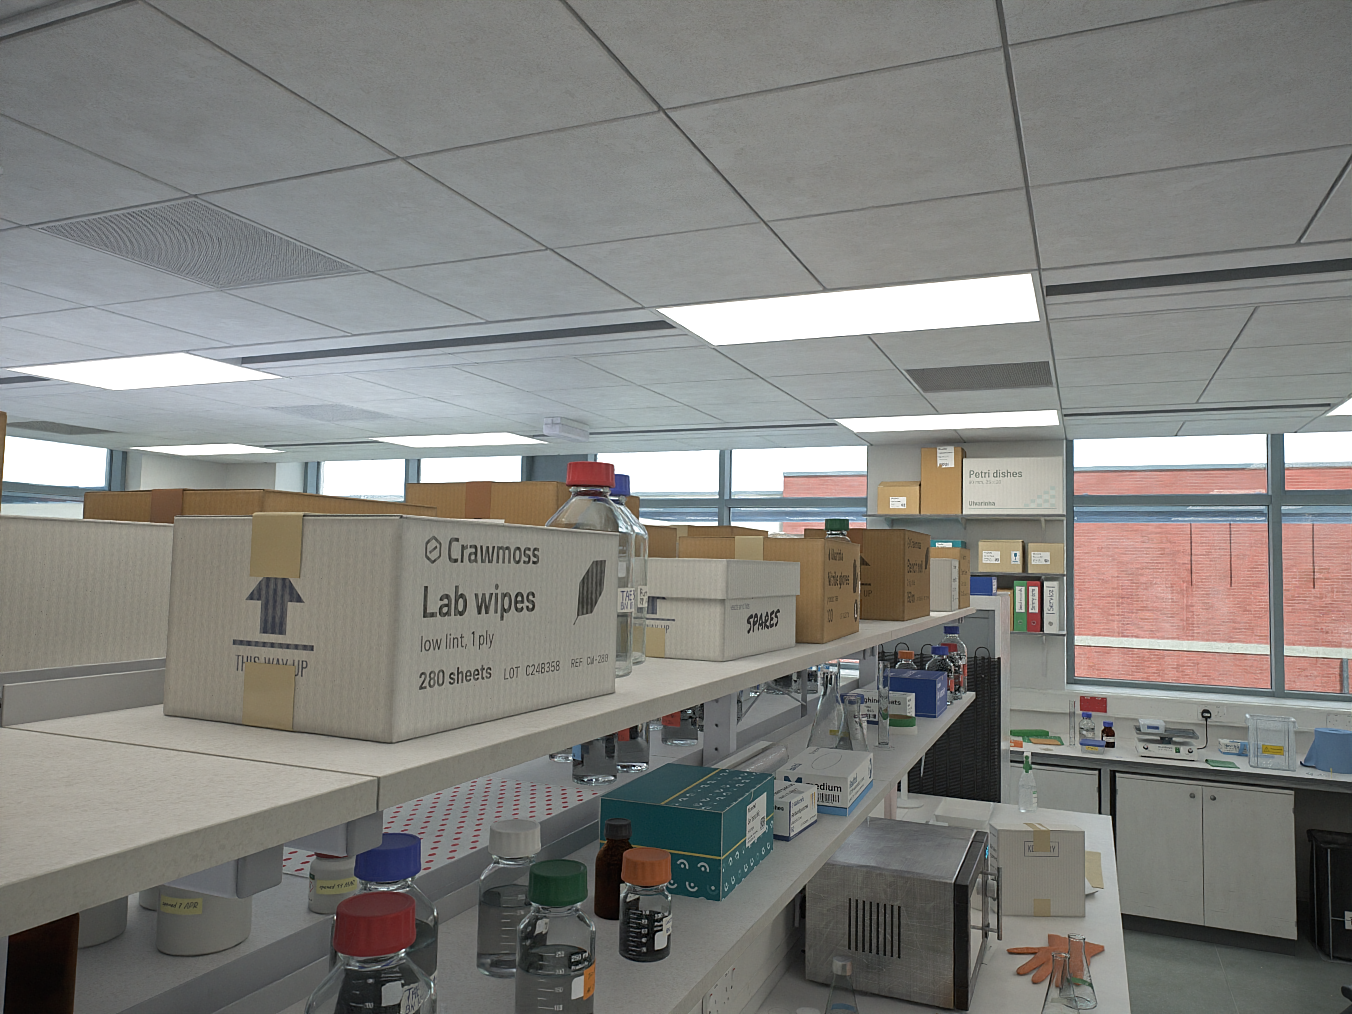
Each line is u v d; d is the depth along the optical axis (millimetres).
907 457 6302
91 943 1007
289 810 465
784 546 1545
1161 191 2079
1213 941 4900
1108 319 3123
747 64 1591
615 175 2055
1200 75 1597
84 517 1090
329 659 643
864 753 1821
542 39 1528
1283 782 4754
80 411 5679
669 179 2070
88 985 920
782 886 1246
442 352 3840
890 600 2268
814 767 1682
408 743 621
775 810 1461
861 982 2165
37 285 3013
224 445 7278
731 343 3581
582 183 2102
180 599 709
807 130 1824
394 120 1823
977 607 4140
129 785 494
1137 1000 4220
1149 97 1674
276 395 4957
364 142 1924
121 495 1067
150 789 486
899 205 2190
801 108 1738
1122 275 2664
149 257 2708
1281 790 4772
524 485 1530
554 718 734
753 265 2644
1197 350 3536
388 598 625
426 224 2382
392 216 2332
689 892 1199
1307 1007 4198
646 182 2089
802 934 2424
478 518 1556
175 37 1551
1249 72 1585
